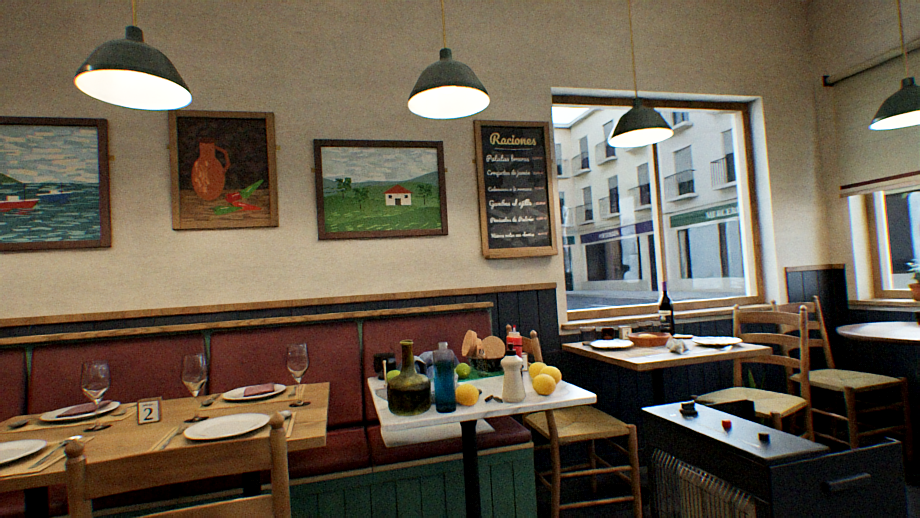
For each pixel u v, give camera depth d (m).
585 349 2.298
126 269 2.103
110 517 1.610
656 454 1.332
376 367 1.843
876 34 2.787
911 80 2.271
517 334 1.804
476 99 1.802
